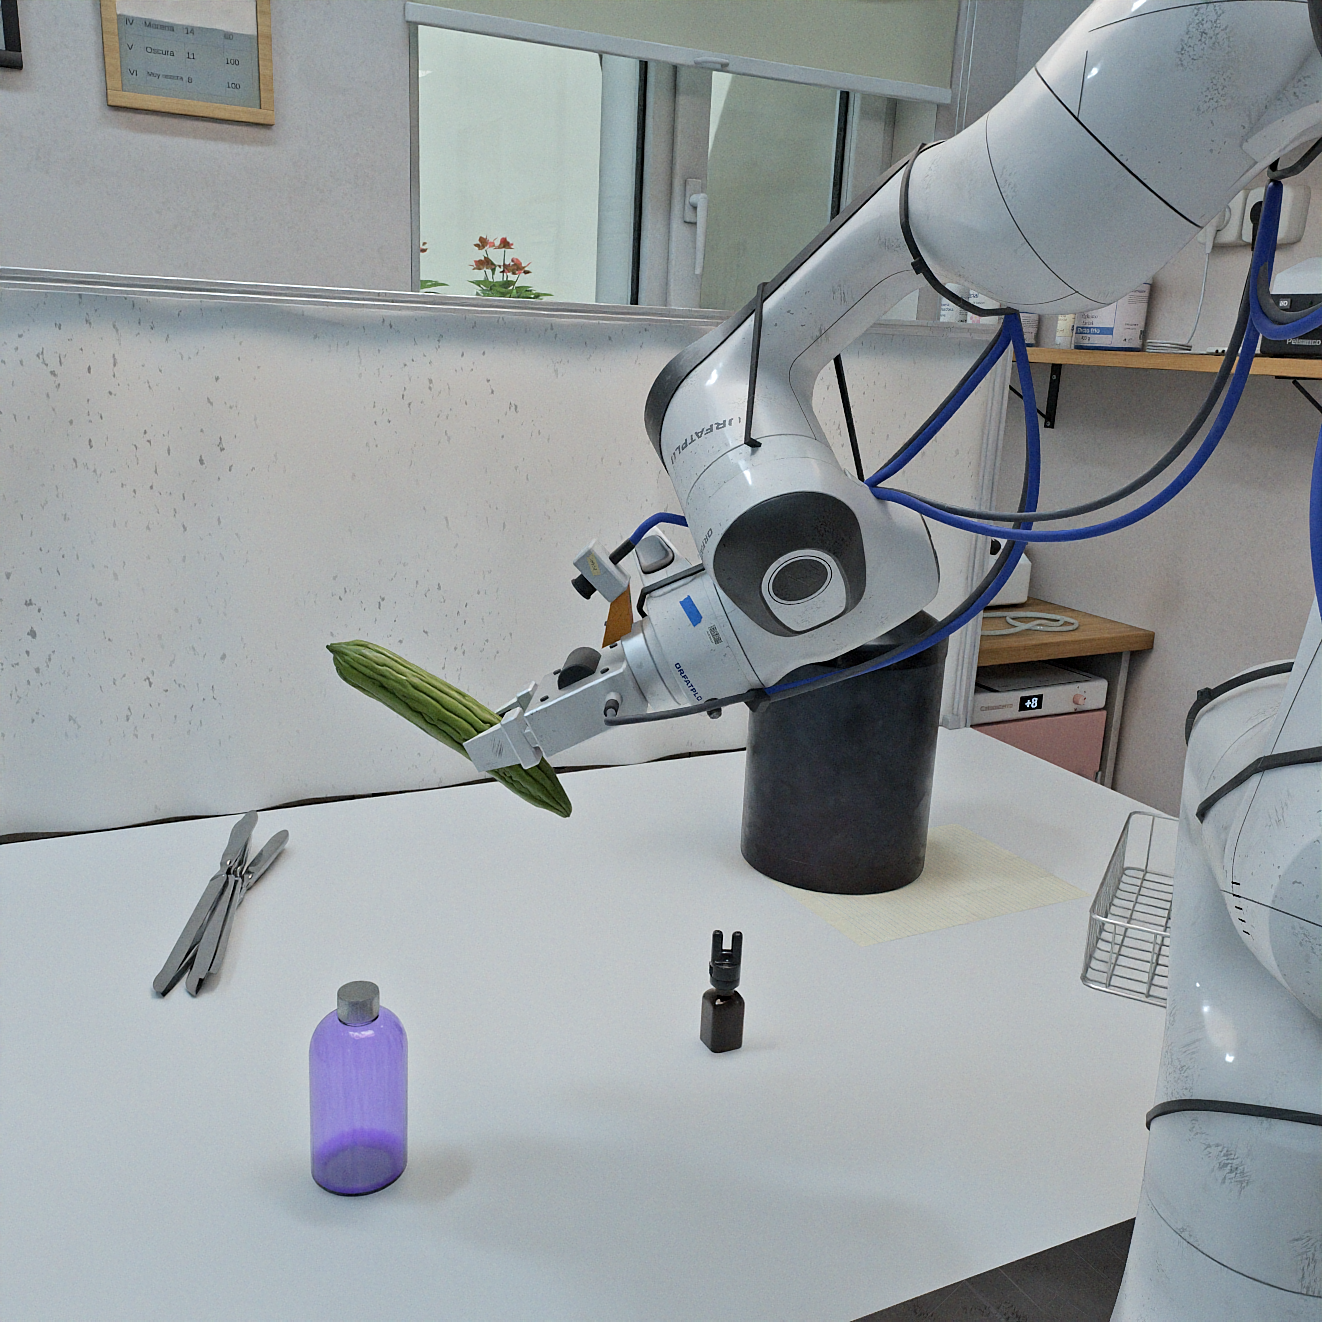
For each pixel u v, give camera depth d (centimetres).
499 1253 78.2
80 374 126.6
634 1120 91.7
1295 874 45.5
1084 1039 105.3
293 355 135.8
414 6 180.8
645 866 134.6
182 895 123.4
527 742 80.7
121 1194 82.1
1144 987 114.4
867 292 71.8
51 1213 80.2
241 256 180.6
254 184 179.2
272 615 141.1
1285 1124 53.8
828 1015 106.9
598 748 164.4
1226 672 202.0
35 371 125.4
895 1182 86.4
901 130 235.9
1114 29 55.2
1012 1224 83.0
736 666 78.6
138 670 136.0
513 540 152.2
